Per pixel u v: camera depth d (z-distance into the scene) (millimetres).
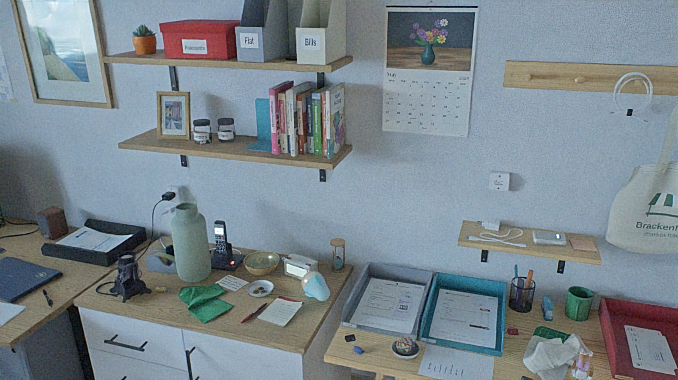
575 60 1604
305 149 1836
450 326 1753
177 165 2227
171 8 1966
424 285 1994
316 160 1769
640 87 1560
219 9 1908
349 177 1992
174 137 2010
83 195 2464
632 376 1530
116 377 1991
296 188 2084
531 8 1590
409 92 1796
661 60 1533
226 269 2073
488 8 1627
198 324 1756
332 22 1644
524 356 1617
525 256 1887
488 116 1747
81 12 2085
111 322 1882
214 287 1962
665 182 1593
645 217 1631
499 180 1792
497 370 1564
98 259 2154
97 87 2196
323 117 1768
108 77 2162
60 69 2222
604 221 1754
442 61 1724
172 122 2009
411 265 2048
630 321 1773
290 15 1833
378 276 2055
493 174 1780
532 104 1690
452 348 1659
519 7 1599
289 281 2000
